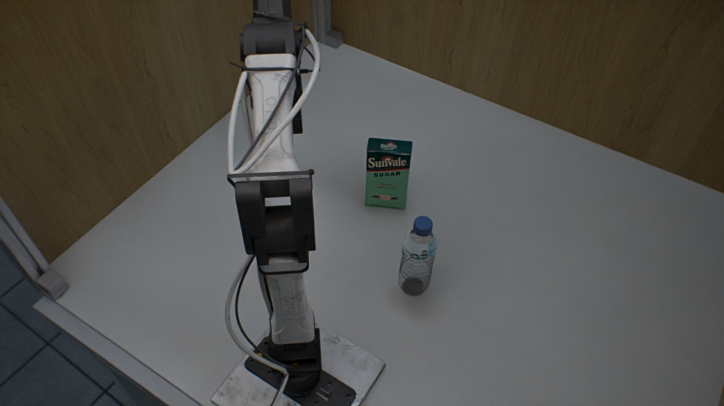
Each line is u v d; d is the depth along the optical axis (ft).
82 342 3.559
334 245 4.033
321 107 4.938
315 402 3.267
